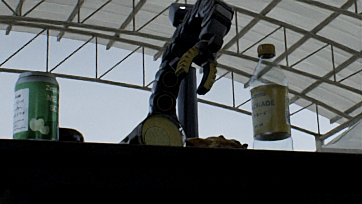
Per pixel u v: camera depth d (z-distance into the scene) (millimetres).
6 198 1370
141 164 1336
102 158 1301
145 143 1461
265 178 1407
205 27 1903
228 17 1946
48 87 1372
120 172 1319
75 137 1549
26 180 1262
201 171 1370
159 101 2190
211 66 1842
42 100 1359
